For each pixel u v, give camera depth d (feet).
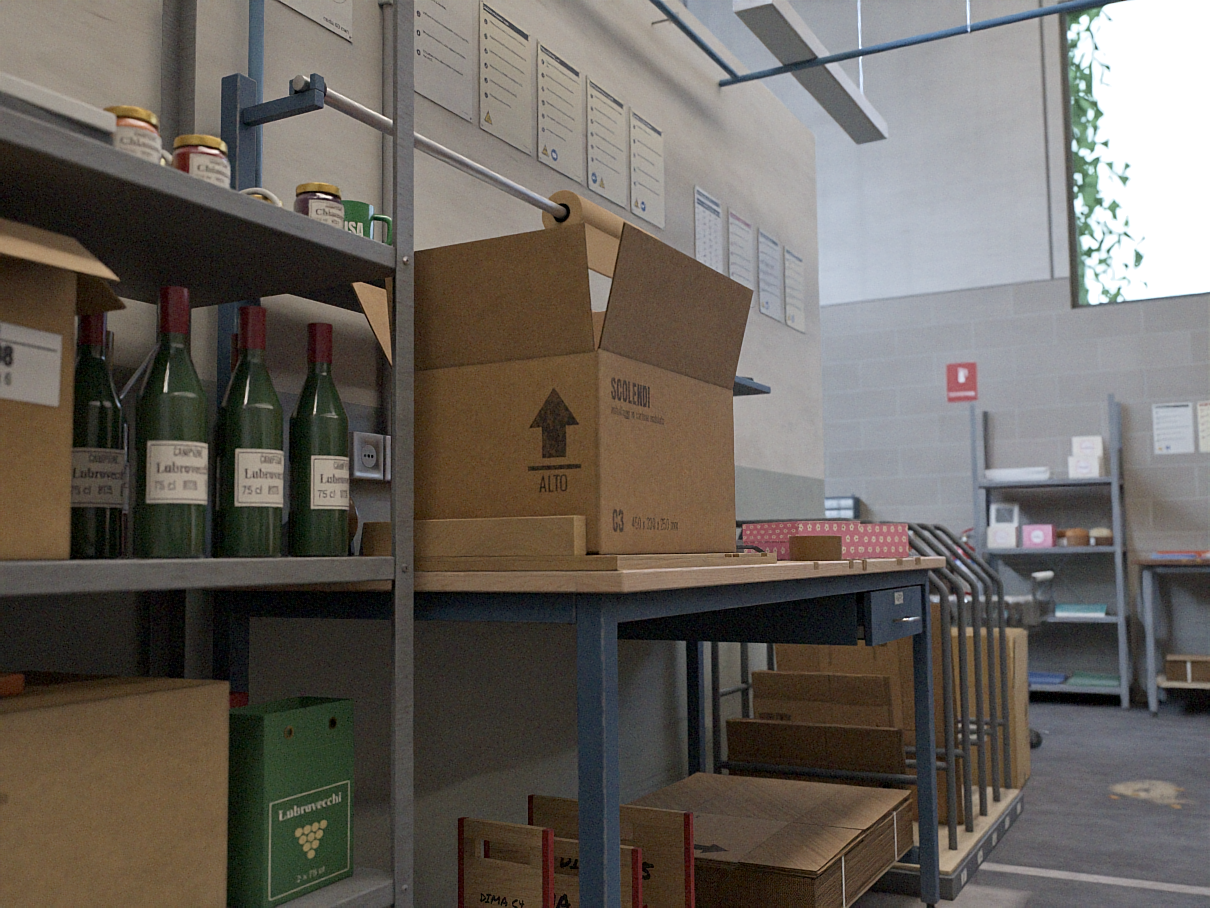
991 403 24.084
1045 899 9.825
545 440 4.880
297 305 6.485
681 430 5.492
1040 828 12.307
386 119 6.207
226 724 4.116
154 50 5.686
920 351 24.866
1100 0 10.466
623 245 4.805
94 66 5.374
